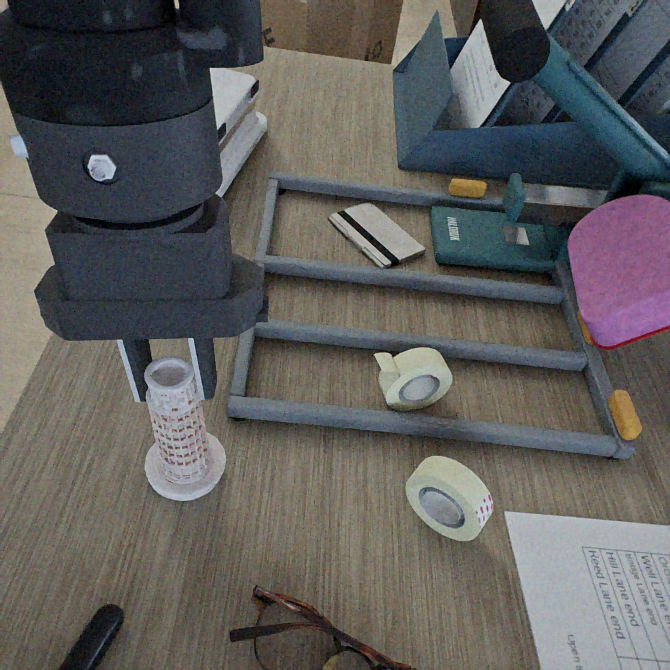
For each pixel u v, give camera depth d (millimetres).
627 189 646
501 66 494
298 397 505
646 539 454
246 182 707
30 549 401
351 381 524
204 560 407
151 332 346
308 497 445
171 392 369
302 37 1836
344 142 794
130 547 408
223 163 674
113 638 364
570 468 490
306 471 459
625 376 566
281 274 607
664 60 683
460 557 429
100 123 264
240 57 276
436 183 753
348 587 406
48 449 449
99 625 360
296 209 684
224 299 338
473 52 854
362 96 884
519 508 460
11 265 1664
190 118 283
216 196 350
